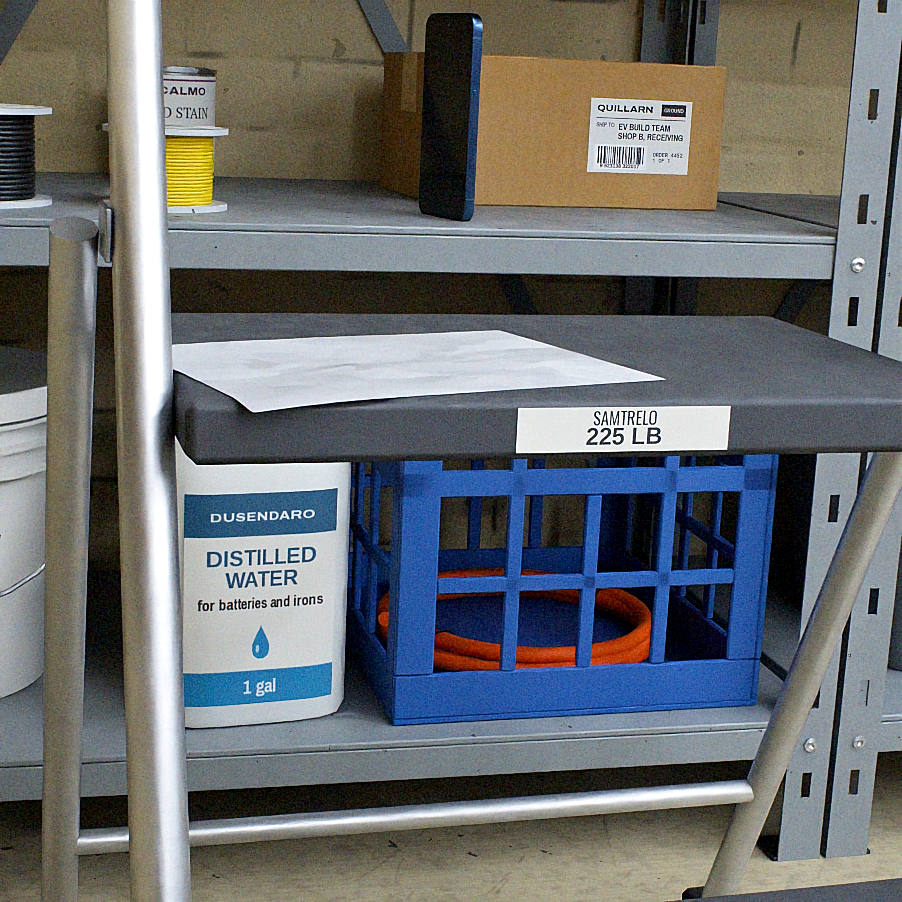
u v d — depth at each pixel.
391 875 1.292
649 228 1.232
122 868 1.282
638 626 1.424
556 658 1.354
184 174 1.188
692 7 1.616
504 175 1.364
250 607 1.235
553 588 1.279
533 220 1.252
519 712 1.297
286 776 1.231
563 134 1.371
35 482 1.275
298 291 1.619
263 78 1.566
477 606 1.547
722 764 1.532
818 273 1.240
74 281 0.762
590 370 0.800
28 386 1.251
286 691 1.260
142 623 0.702
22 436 1.249
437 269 1.172
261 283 1.609
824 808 1.356
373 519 1.335
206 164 1.202
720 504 1.409
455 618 1.510
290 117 1.580
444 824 1.074
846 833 1.353
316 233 1.147
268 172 1.586
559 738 1.277
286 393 0.710
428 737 1.254
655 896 1.278
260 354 0.801
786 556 1.779
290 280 1.614
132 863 0.694
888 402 0.776
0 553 1.254
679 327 0.956
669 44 1.639
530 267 1.187
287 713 1.265
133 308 0.722
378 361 0.797
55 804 0.976
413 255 1.166
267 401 0.695
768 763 1.111
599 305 1.694
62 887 1.024
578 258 1.194
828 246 1.237
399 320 0.932
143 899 0.687
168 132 1.167
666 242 1.207
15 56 1.510
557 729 1.281
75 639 0.900
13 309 1.560
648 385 0.771
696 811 1.430
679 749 1.303
